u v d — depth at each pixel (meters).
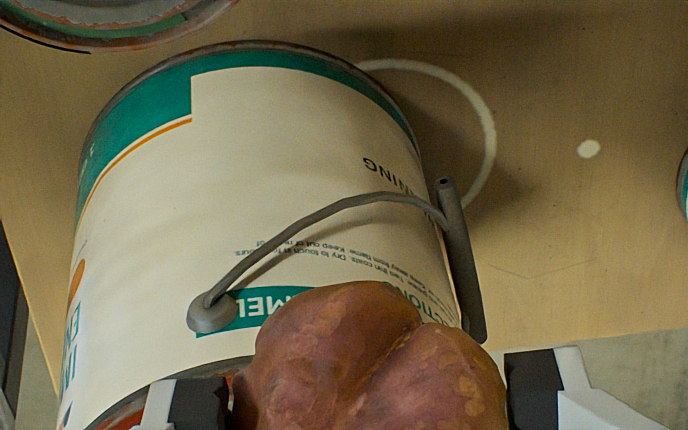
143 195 0.469
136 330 0.416
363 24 0.530
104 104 0.542
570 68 0.557
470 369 0.228
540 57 0.551
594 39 0.548
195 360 0.393
